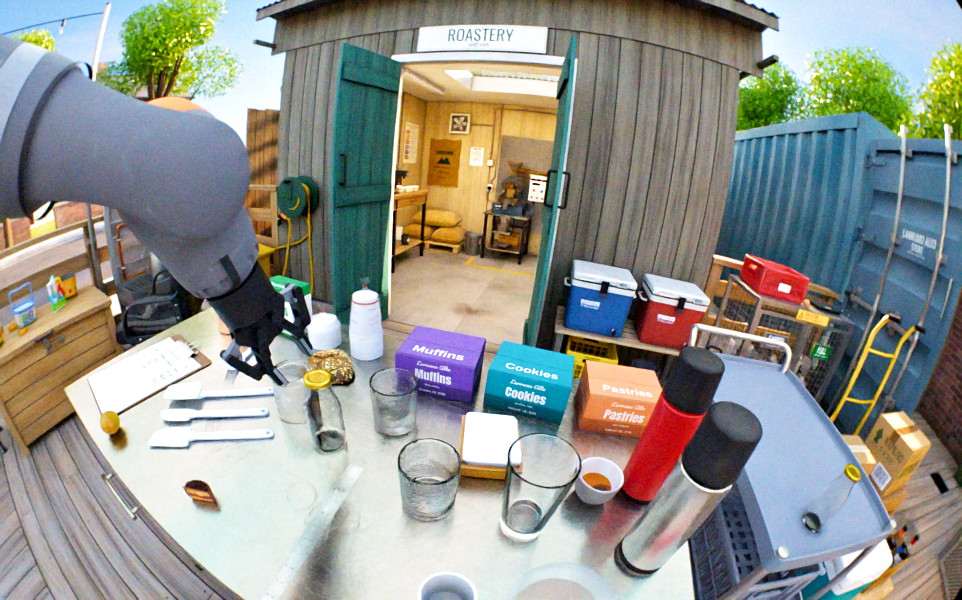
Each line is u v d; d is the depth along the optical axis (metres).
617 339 1.986
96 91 0.107
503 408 0.669
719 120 1.687
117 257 1.678
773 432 0.599
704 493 0.268
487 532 0.412
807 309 1.443
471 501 0.462
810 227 2.150
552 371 0.663
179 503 0.335
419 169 5.454
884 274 1.125
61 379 0.986
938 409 1.060
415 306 3.185
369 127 2.076
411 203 4.064
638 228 2.106
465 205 5.510
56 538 0.421
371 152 2.172
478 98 4.559
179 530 0.295
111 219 1.561
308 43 2.210
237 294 0.307
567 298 2.212
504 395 0.657
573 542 0.396
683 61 1.620
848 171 1.512
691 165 1.857
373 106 2.039
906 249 0.922
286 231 2.898
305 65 2.299
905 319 0.912
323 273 2.928
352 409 0.623
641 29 1.616
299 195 2.506
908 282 0.914
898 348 0.820
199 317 0.851
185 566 0.730
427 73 3.281
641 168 1.969
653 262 2.148
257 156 3.042
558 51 1.841
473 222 5.572
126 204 0.153
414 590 0.318
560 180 1.612
